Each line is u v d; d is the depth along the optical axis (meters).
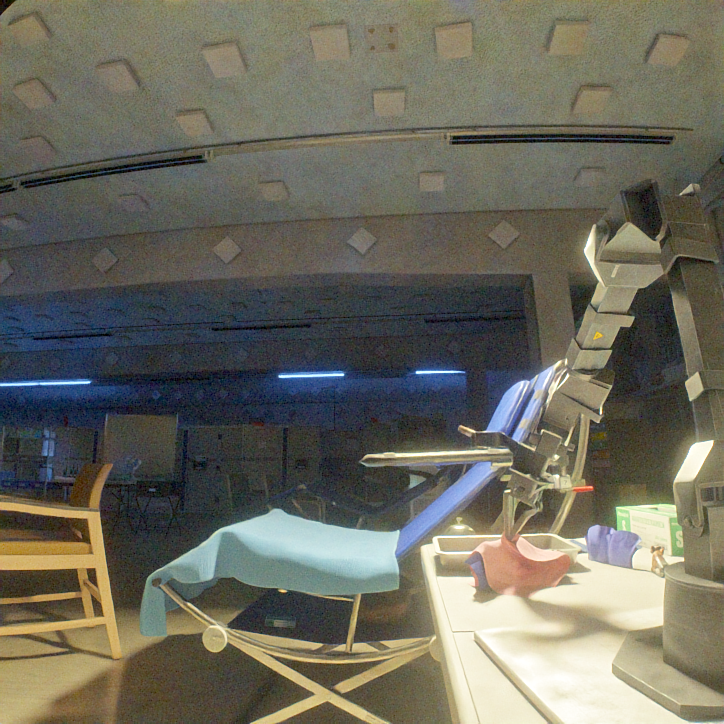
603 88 3.580
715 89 3.469
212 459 8.732
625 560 0.721
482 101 3.850
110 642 1.883
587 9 2.875
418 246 5.614
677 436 4.973
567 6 2.869
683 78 3.408
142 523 6.999
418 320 9.548
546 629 0.445
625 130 4.045
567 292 5.341
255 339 11.205
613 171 4.789
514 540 0.672
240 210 5.542
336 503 3.076
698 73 3.325
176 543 5.208
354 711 1.279
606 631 0.424
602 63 3.358
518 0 2.855
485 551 0.653
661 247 0.400
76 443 8.818
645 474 4.365
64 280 5.898
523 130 4.111
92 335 9.958
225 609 2.753
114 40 3.037
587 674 0.334
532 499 0.643
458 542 0.930
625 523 0.961
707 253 0.375
